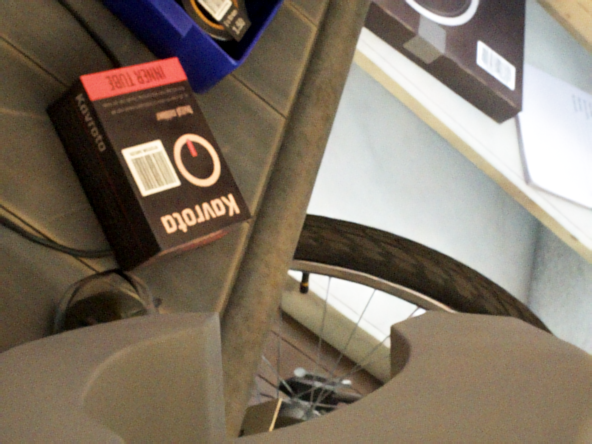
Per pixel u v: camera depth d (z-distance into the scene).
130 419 0.154
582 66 1.902
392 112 2.269
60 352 0.152
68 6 0.764
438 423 0.122
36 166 0.705
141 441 0.158
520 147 1.693
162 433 0.163
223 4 0.805
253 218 0.811
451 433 0.120
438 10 1.609
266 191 0.829
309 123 0.879
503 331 0.167
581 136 1.800
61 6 0.765
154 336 0.162
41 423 0.126
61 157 0.720
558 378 0.134
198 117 0.747
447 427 0.121
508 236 2.363
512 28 1.717
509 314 1.228
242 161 0.820
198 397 0.172
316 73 0.907
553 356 0.145
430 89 1.607
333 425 0.123
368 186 2.141
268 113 0.855
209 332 0.180
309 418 1.476
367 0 0.986
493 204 2.371
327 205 2.051
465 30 1.634
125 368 0.152
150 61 0.798
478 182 2.366
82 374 0.141
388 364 2.079
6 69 0.718
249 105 0.845
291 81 0.884
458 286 1.207
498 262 2.310
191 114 0.744
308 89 0.894
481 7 1.683
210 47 0.778
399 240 1.200
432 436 0.119
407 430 0.121
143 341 0.157
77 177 0.722
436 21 1.596
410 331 0.162
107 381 0.146
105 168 0.702
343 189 2.094
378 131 2.219
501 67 1.659
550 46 1.859
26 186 0.696
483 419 0.123
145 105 0.722
